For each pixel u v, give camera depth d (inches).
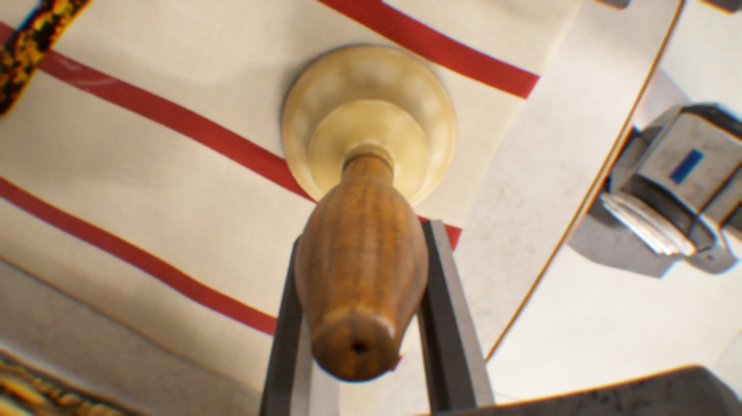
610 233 39.76
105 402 10.81
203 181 8.70
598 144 8.34
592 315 50.42
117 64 7.97
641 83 7.94
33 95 8.16
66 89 8.12
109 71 8.01
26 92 8.13
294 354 3.08
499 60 7.85
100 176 8.70
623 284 49.05
